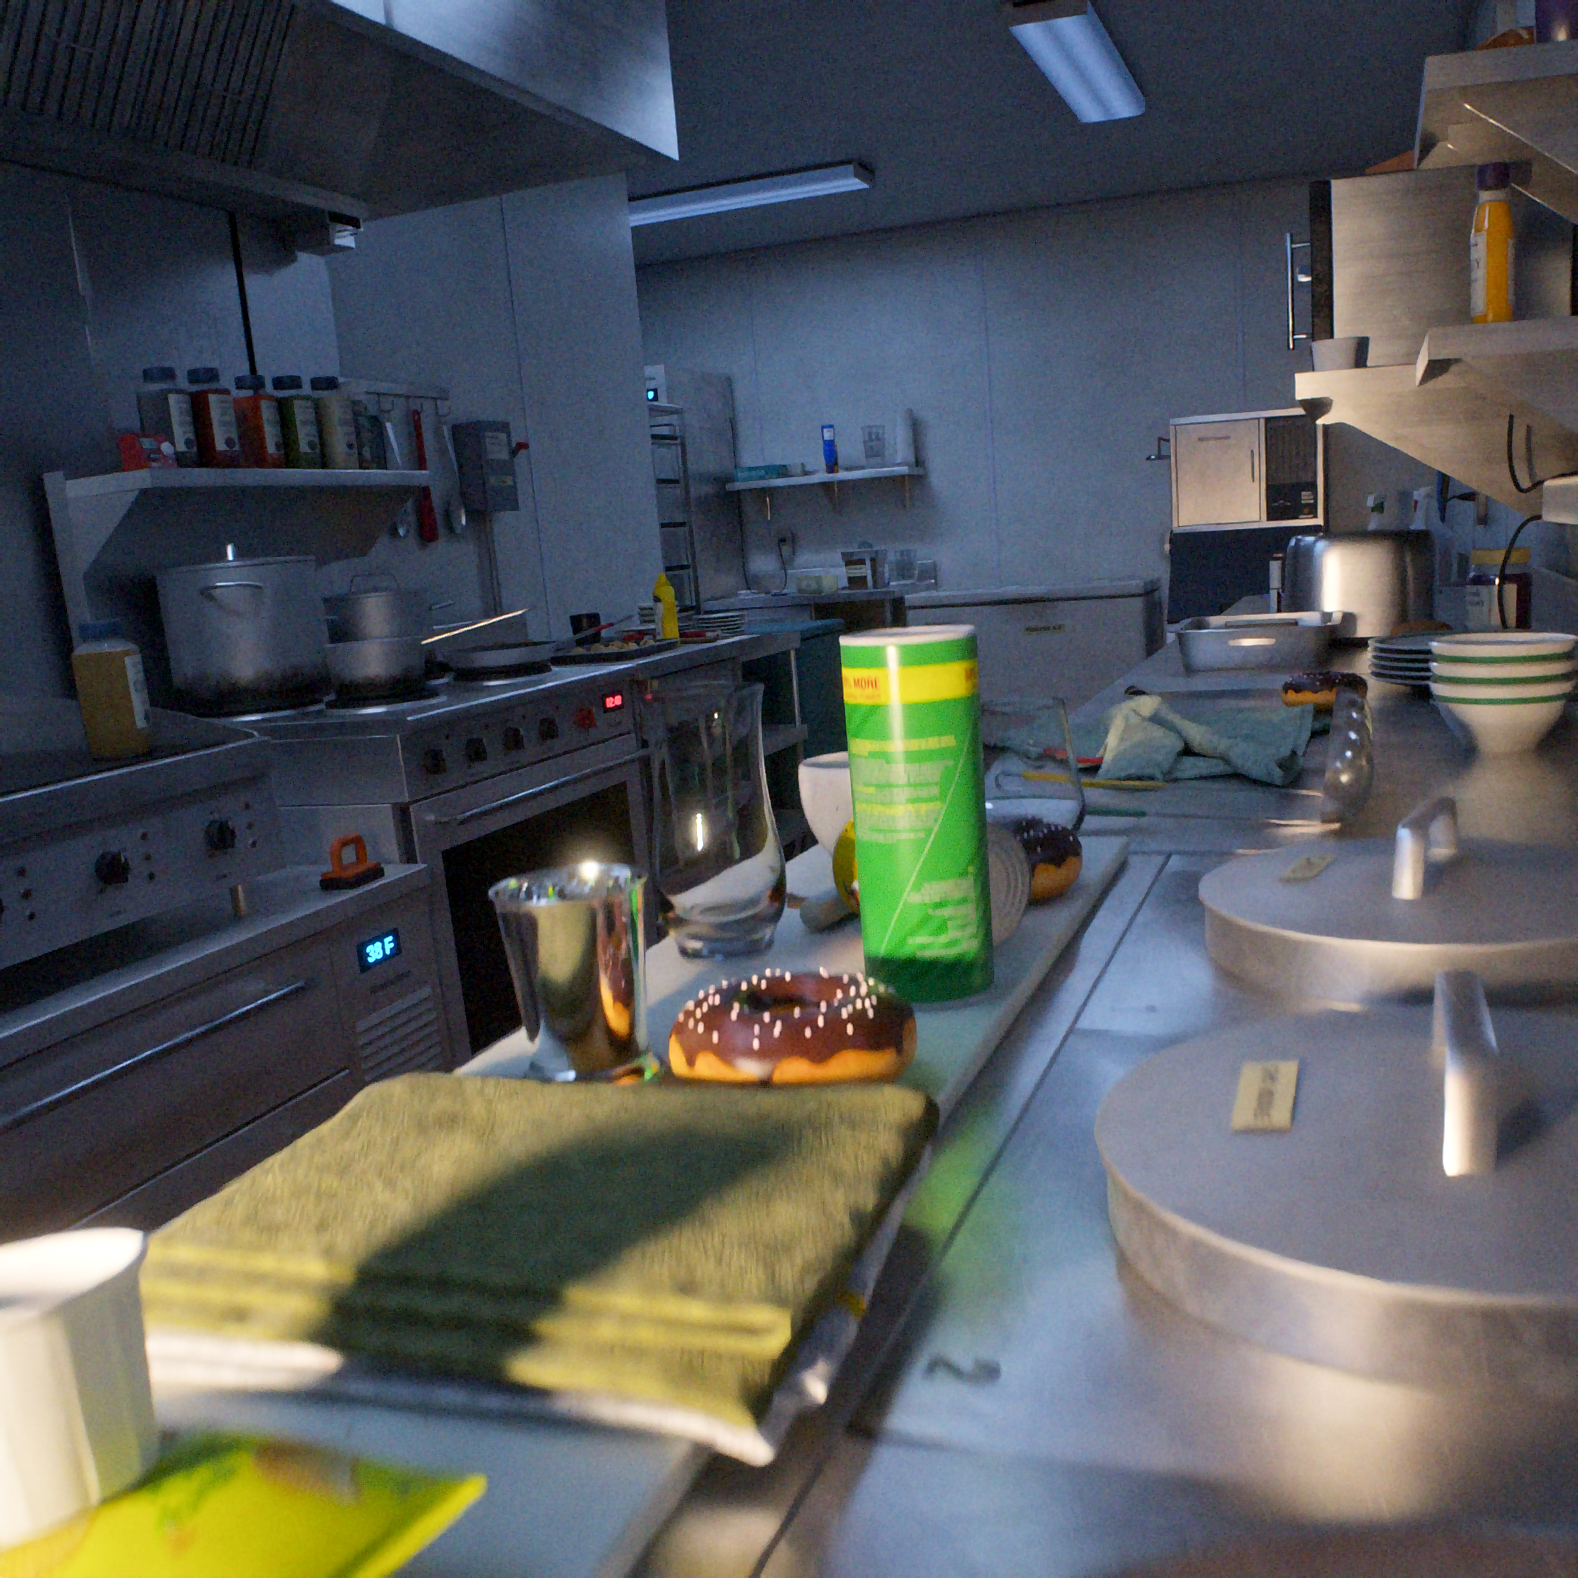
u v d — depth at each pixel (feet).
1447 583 15.240
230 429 9.601
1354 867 2.729
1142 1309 1.529
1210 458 21.296
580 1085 1.892
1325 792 3.628
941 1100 2.030
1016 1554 1.174
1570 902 2.446
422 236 12.794
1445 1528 1.009
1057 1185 1.835
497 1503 1.213
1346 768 3.606
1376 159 20.477
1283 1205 1.472
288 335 11.206
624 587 16.546
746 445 25.103
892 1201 1.603
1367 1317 1.353
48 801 6.280
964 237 23.026
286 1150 1.753
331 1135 1.783
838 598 22.900
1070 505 23.670
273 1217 1.562
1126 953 2.786
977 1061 2.209
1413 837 2.522
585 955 2.061
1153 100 16.952
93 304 9.400
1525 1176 1.460
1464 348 5.403
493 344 13.921
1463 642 4.851
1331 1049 1.855
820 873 3.440
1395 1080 1.701
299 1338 1.371
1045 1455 1.299
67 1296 0.965
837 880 2.879
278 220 11.016
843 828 2.874
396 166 11.140
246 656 9.283
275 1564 0.975
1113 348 22.789
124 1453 1.015
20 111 8.217
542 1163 1.654
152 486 8.742
